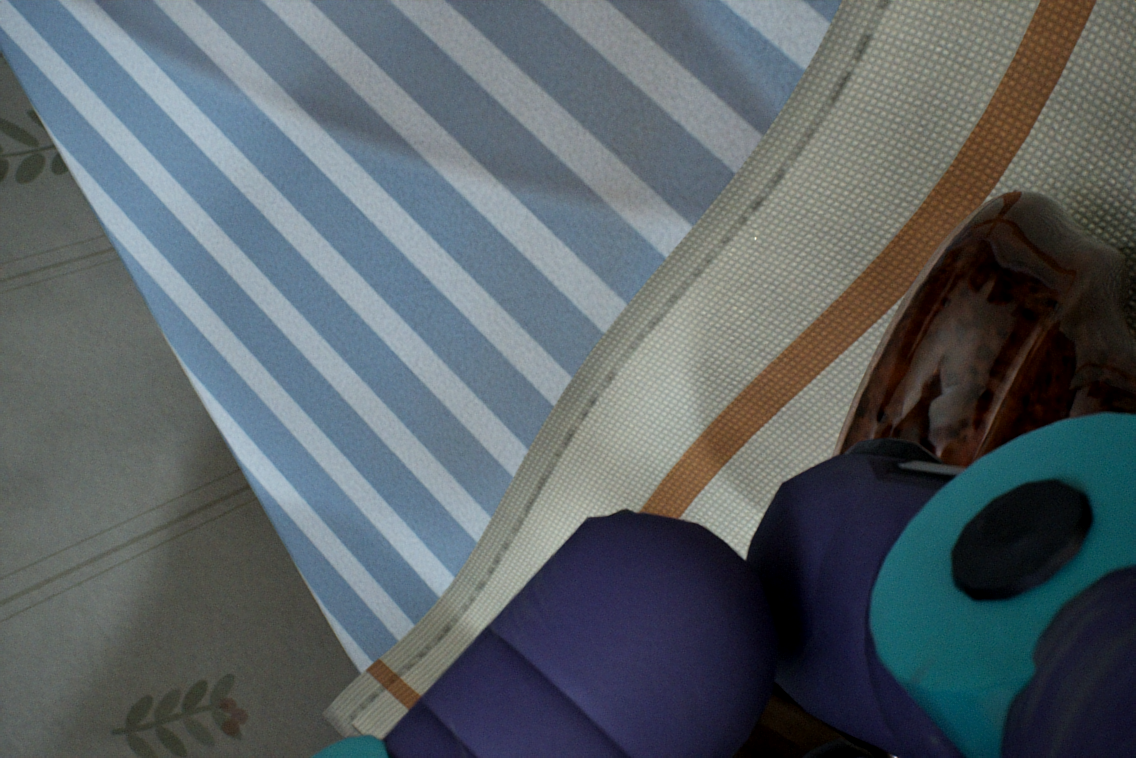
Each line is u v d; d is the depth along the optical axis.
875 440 0.079
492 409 0.312
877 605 0.061
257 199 0.342
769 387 0.262
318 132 0.321
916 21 0.223
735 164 0.253
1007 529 0.058
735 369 0.266
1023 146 0.218
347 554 0.362
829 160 0.240
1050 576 0.054
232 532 0.522
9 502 0.491
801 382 0.257
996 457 0.063
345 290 0.331
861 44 0.230
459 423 0.320
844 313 0.247
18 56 0.389
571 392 0.294
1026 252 0.175
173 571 0.499
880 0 0.226
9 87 0.647
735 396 0.268
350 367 0.339
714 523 0.281
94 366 0.551
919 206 0.232
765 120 0.247
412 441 0.332
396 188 0.310
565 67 0.271
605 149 0.271
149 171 0.366
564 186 0.280
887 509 0.067
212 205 0.354
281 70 0.322
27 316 0.554
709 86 0.252
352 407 0.343
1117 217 0.213
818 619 0.068
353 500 0.354
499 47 0.280
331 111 0.316
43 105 0.388
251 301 0.355
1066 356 0.173
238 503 0.533
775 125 0.245
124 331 0.570
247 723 0.469
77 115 0.379
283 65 0.321
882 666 0.063
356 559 0.360
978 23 0.217
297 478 0.366
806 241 0.247
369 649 0.368
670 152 0.261
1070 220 0.189
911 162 0.230
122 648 0.470
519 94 0.280
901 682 0.056
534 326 0.296
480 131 0.289
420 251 0.311
